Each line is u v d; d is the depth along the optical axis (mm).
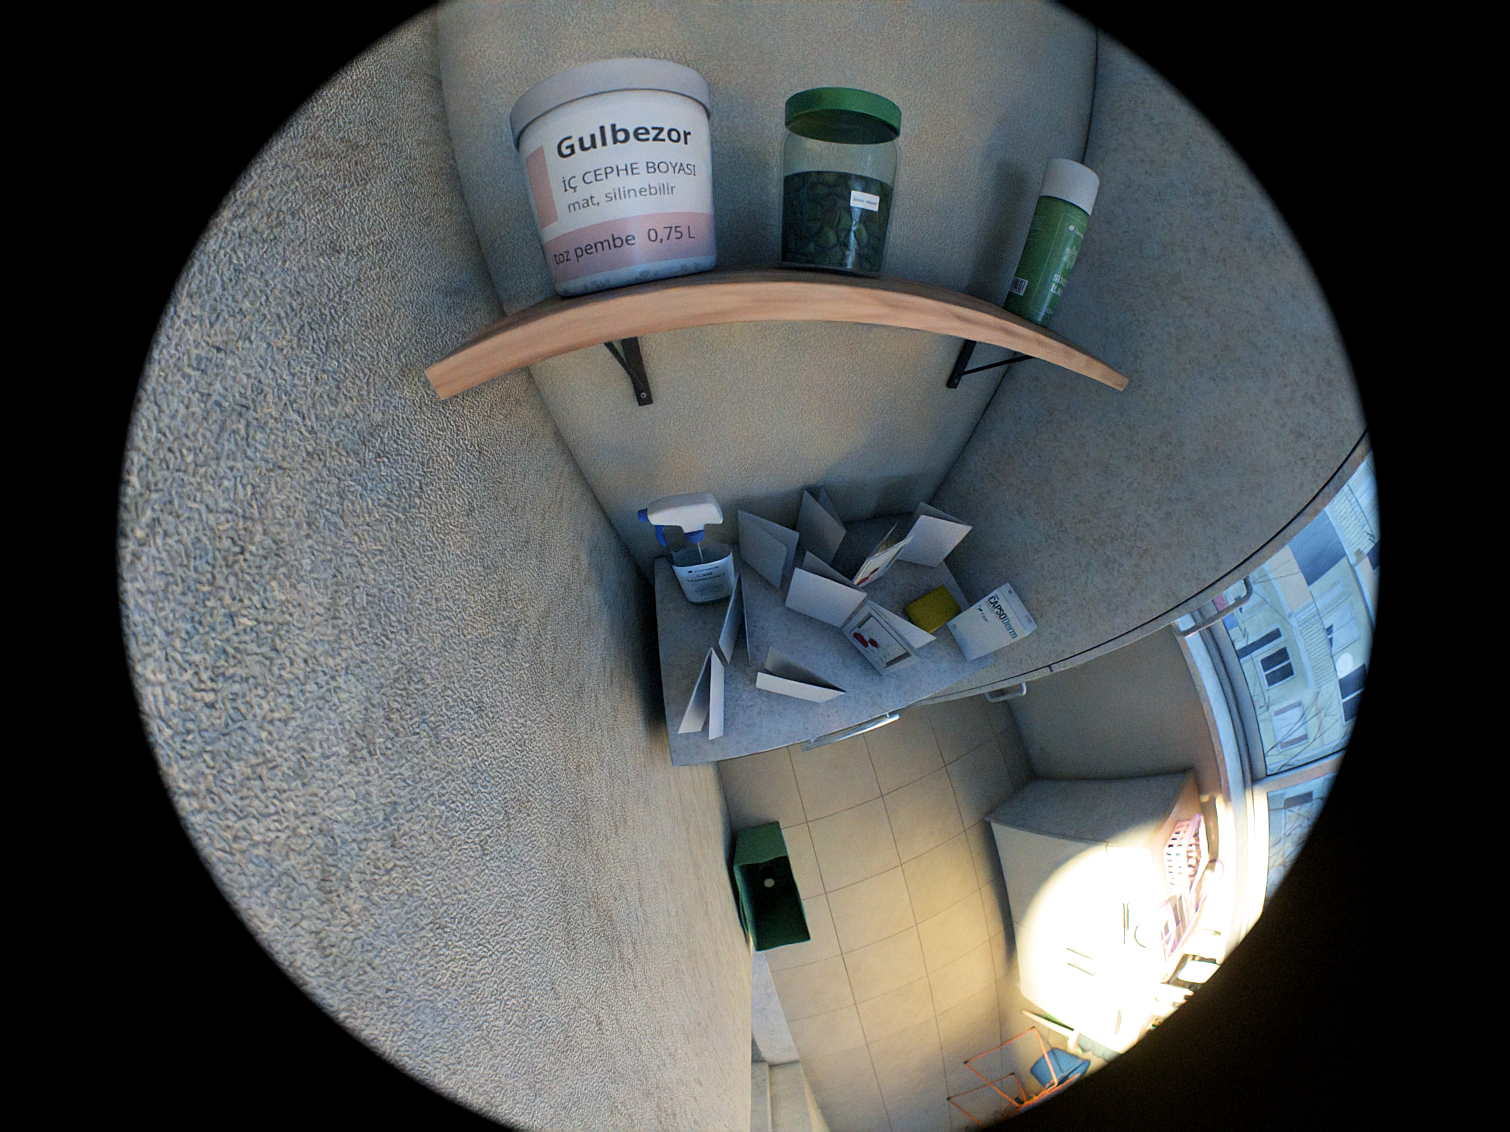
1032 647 380
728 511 509
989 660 426
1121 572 219
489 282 148
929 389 364
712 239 119
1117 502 216
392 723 67
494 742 127
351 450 64
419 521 110
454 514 139
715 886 417
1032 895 363
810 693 353
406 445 100
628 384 287
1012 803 726
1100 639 251
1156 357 111
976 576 513
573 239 86
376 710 61
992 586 472
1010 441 375
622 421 323
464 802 86
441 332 112
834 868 729
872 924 556
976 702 1067
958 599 503
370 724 55
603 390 284
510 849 95
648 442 358
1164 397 119
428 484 118
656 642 597
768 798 914
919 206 158
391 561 89
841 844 787
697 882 342
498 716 140
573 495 331
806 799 905
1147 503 174
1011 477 391
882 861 723
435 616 113
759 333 271
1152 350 112
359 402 64
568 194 66
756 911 587
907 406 387
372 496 79
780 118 93
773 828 793
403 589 94
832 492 526
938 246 194
